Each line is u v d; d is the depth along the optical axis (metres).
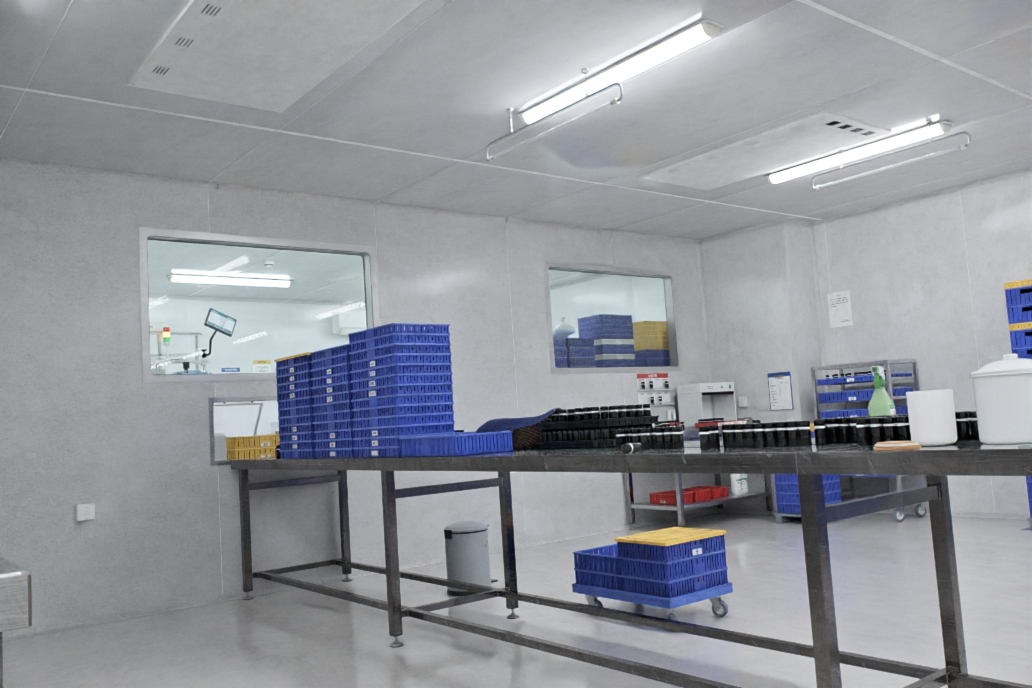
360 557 5.671
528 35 3.554
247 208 5.446
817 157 5.599
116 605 4.746
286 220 5.599
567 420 3.695
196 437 5.105
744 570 4.996
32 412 4.595
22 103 3.916
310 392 4.376
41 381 4.636
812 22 3.605
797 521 6.925
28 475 4.553
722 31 3.636
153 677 3.516
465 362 6.350
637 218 7.017
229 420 9.537
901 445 1.980
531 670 3.272
